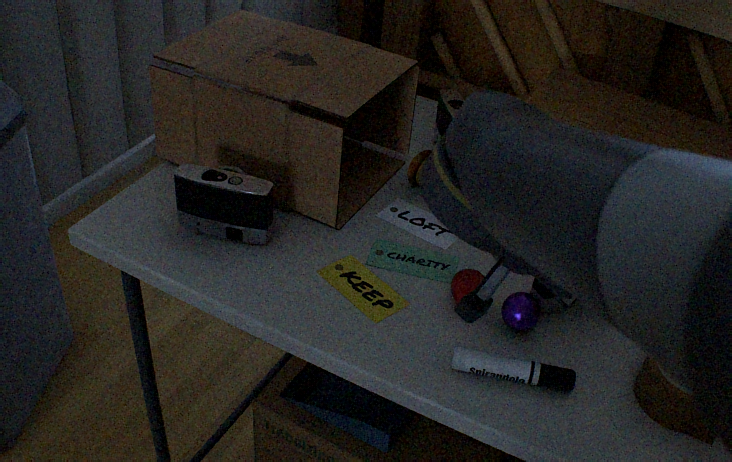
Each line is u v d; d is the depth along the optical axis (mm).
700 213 206
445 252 904
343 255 885
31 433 1490
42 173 1953
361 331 788
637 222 235
